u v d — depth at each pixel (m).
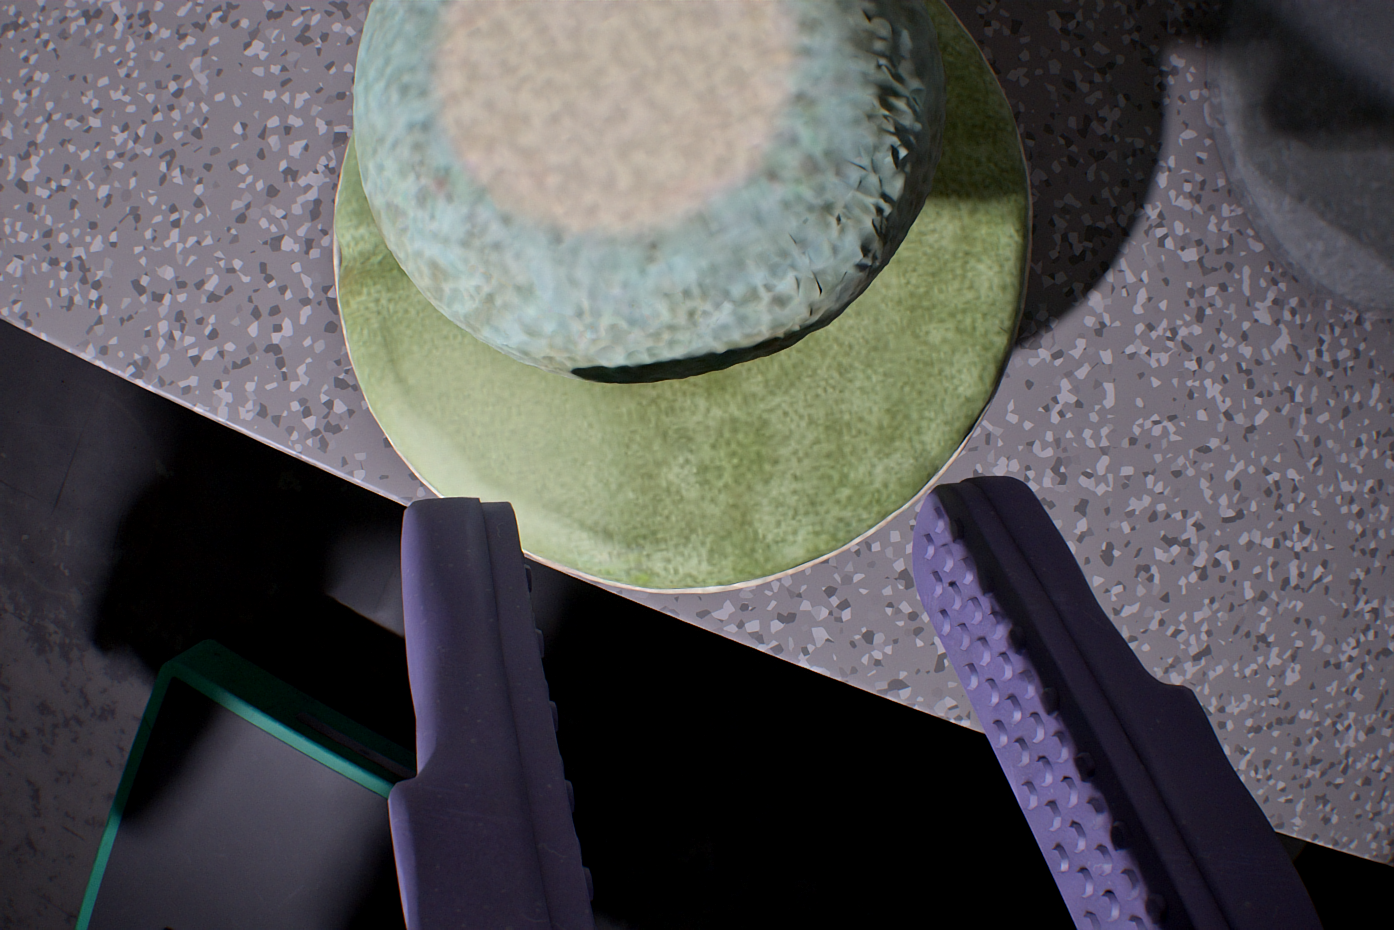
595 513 0.181
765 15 0.105
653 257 0.108
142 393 1.098
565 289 0.110
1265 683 0.237
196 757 0.879
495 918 0.073
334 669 1.126
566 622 1.139
